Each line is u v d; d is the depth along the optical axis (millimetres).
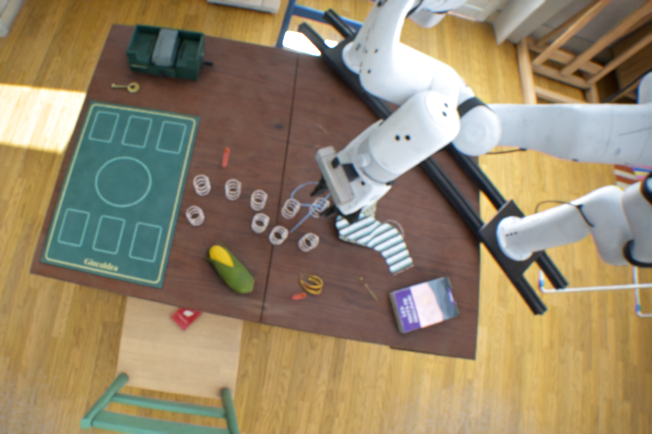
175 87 1007
